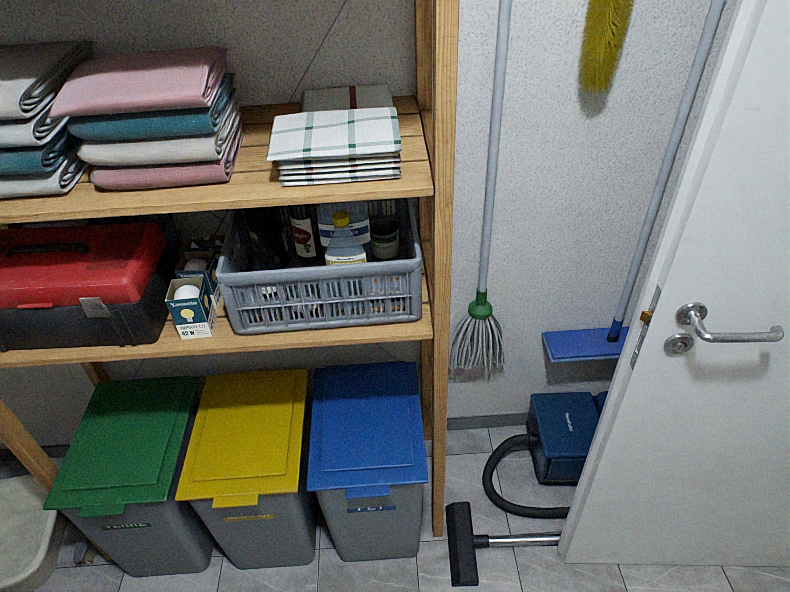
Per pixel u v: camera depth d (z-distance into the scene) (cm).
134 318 112.7
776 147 79.2
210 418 155.1
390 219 133.1
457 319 171.1
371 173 95.0
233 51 116.3
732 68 74.6
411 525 157.6
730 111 76.0
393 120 96.5
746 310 99.7
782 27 68.8
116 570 174.5
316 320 117.7
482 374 188.8
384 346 177.2
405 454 144.0
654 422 122.2
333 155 91.3
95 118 88.8
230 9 111.0
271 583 169.6
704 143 82.0
